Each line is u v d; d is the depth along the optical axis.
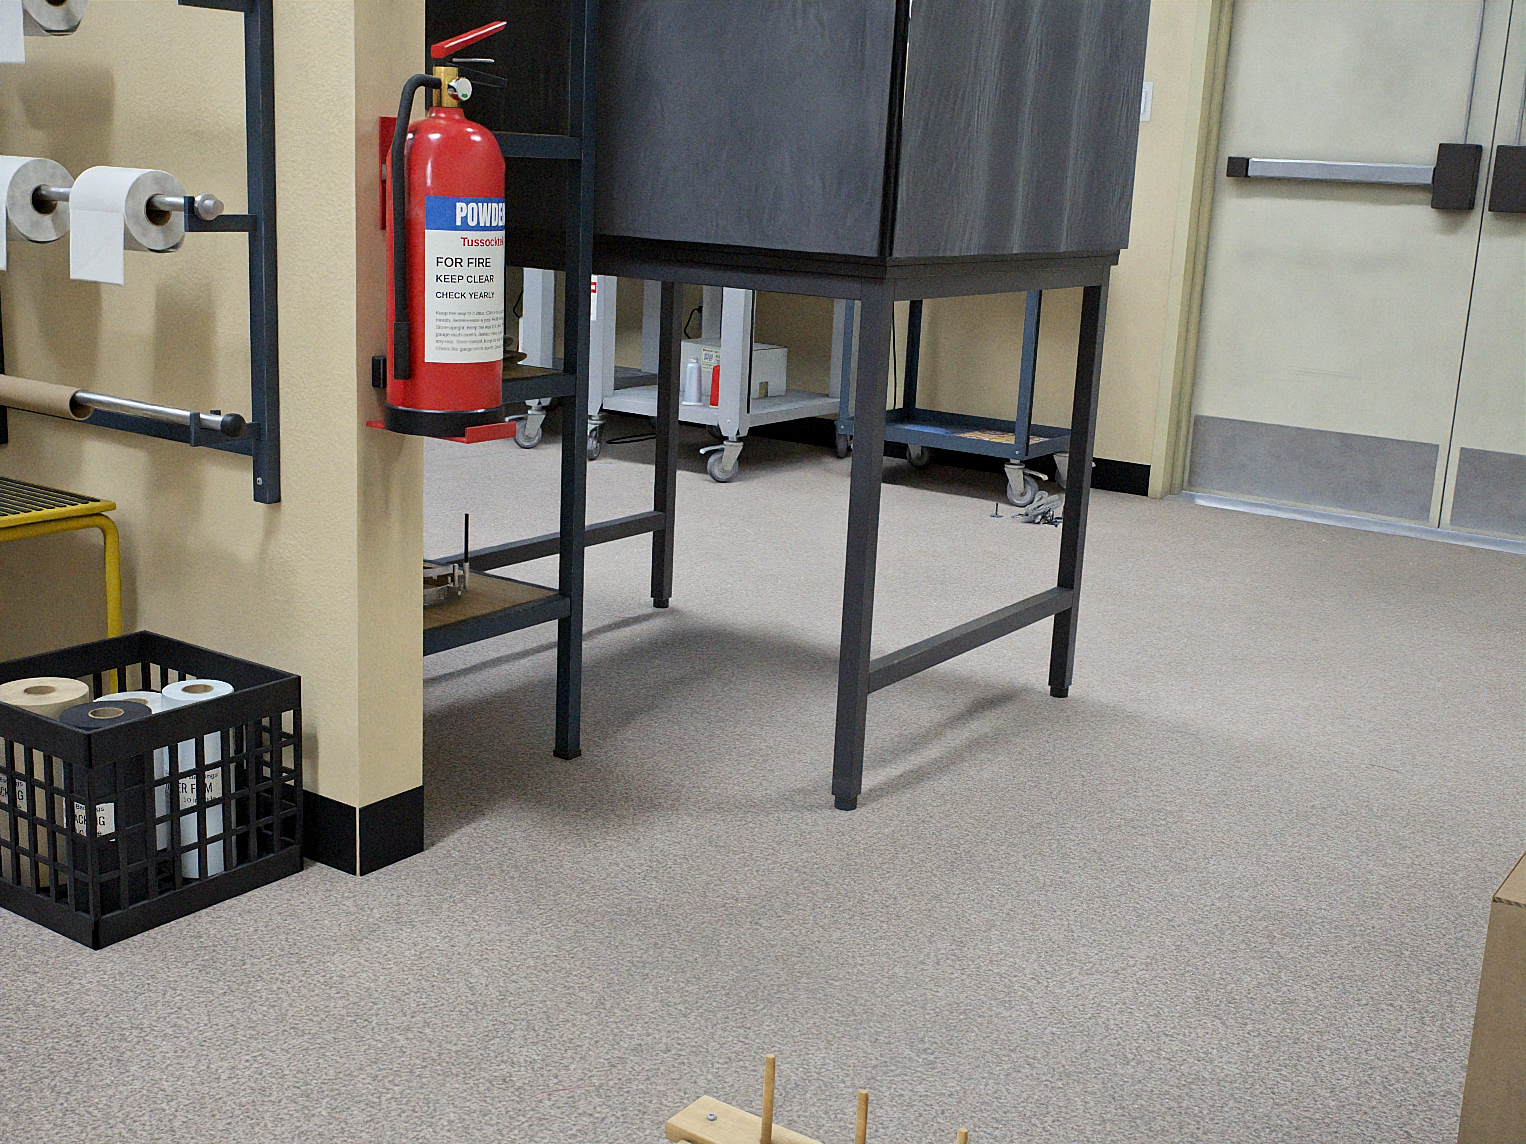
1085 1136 1.847
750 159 2.613
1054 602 3.257
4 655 2.813
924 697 3.341
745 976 2.170
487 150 2.142
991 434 5.618
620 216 2.772
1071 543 3.308
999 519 5.068
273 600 2.415
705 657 3.536
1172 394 5.437
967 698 3.348
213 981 2.091
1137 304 5.457
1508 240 4.938
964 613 3.983
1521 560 4.851
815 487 5.424
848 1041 2.022
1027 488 5.236
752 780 2.852
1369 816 2.825
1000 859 2.576
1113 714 3.293
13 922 2.220
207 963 2.136
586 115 2.669
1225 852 2.644
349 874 2.413
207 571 2.486
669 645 3.609
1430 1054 2.058
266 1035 1.972
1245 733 3.218
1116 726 3.222
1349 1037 2.089
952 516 5.078
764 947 2.252
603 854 2.524
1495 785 3.001
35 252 2.590
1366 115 5.099
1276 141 5.257
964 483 5.616
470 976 2.135
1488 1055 1.405
